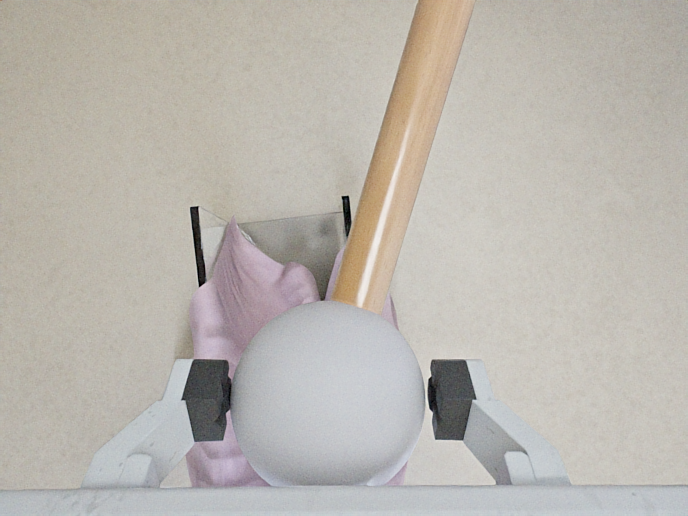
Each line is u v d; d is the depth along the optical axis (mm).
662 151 446
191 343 424
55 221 423
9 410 417
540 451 131
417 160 173
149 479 126
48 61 427
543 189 441
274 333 154
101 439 419
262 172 431
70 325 421
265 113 433
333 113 436
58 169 425
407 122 173
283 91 435
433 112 176
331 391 140
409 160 172
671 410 439
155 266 425
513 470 127
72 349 420
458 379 152
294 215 431
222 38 434
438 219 436
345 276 168
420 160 174
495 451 143
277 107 434
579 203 442
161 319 424
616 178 444
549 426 434
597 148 444
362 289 165
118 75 429
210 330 303
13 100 425
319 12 438
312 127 434
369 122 437
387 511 110
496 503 112
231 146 431
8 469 415
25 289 420
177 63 432
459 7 180
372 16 440
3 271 420
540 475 126
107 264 424
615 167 444
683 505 113
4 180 423
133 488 115
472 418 148
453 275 435
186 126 430
